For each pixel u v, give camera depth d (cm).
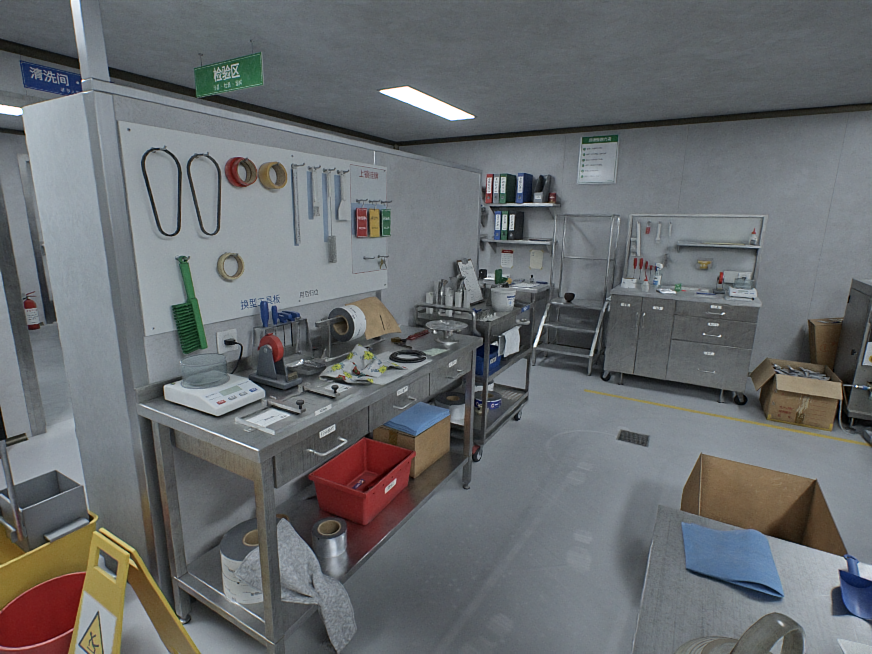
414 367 187.0
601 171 481.5
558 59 281.8
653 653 68.0
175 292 152.8
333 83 340.4
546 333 496.3
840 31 234.3
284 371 167.3
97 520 185.6
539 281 522.2
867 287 325.6
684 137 439.7
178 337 157.1
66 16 232.0
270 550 130.7
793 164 402.9
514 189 528.2
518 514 231.6
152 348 150.0
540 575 192.1
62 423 323.1
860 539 217.4
